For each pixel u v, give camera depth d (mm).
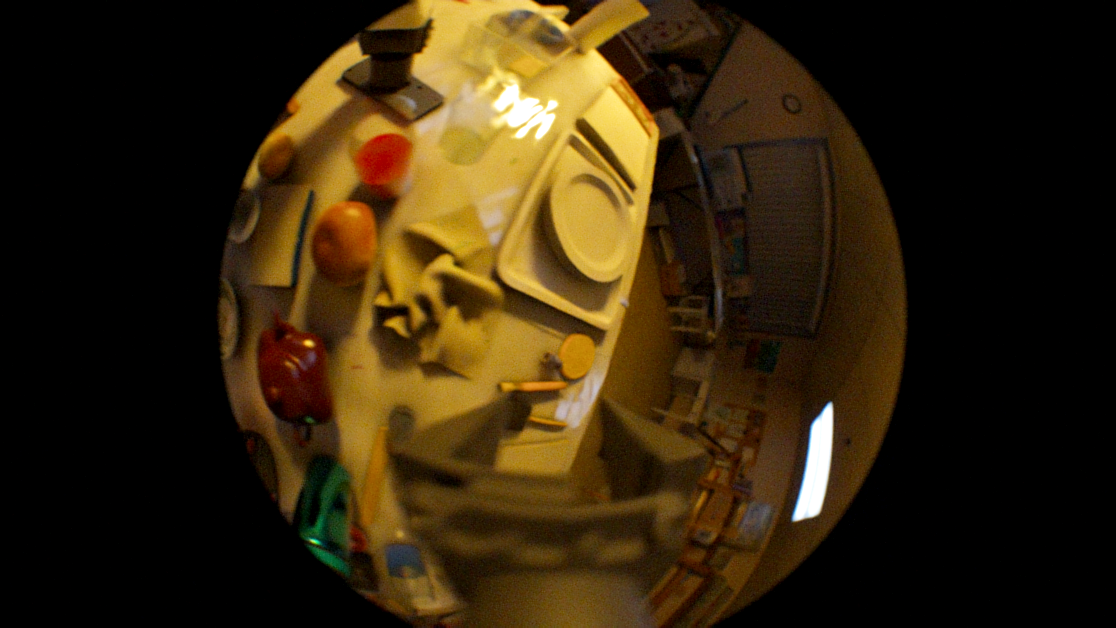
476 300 243
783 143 696
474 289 223
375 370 167
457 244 216
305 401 72
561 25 236
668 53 652
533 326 310
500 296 260
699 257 2215
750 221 1507
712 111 1009
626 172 423
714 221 1443
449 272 193
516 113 242
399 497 162
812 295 1230
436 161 186
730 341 2383
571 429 387
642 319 2006
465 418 75
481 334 256
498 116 224
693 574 659
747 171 1174
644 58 486
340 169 104
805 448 883
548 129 288
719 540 792
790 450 1139
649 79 887
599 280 342
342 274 111
